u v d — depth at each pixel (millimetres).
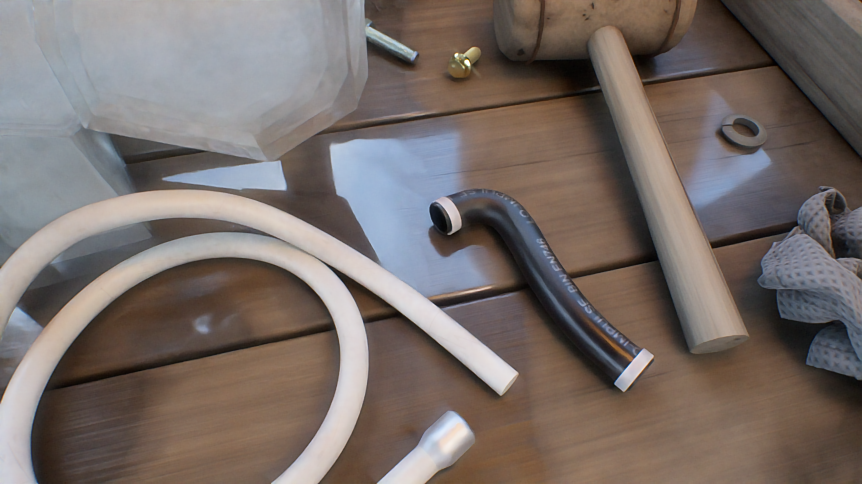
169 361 347
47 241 316
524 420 331
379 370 344
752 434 333
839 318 326
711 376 352
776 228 421
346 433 309
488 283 382
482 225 409
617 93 430
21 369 312
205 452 313
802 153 464
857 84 453
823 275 323
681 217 372
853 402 347
